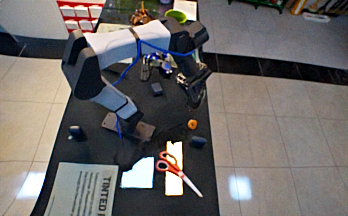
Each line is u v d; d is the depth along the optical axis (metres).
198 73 0.594
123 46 0.407
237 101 2.238
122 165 0.699
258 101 2.285
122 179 0.674
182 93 0.910
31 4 1.844
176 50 0.520
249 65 2.591
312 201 1.748
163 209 0.645
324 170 1.937
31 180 1.492
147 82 0.912
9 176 1.489
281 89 2.447
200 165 0.741
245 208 1.639
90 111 0.790
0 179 1.476
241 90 2.336
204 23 2.933
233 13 3.209
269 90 2.405
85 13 1.919
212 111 2.111
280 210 1.667
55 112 1.829
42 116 1.786
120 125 0.702
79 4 1.845
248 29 3.029
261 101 2.292
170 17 0.488
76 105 0.795
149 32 0.437
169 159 0.735
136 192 0.659
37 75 2.013
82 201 0.617
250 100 2.275
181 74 0.631
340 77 2.795
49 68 2.083
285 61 2.756
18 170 1.516
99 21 1.089
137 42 0.421
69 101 0.799
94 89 0.424
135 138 0.759
